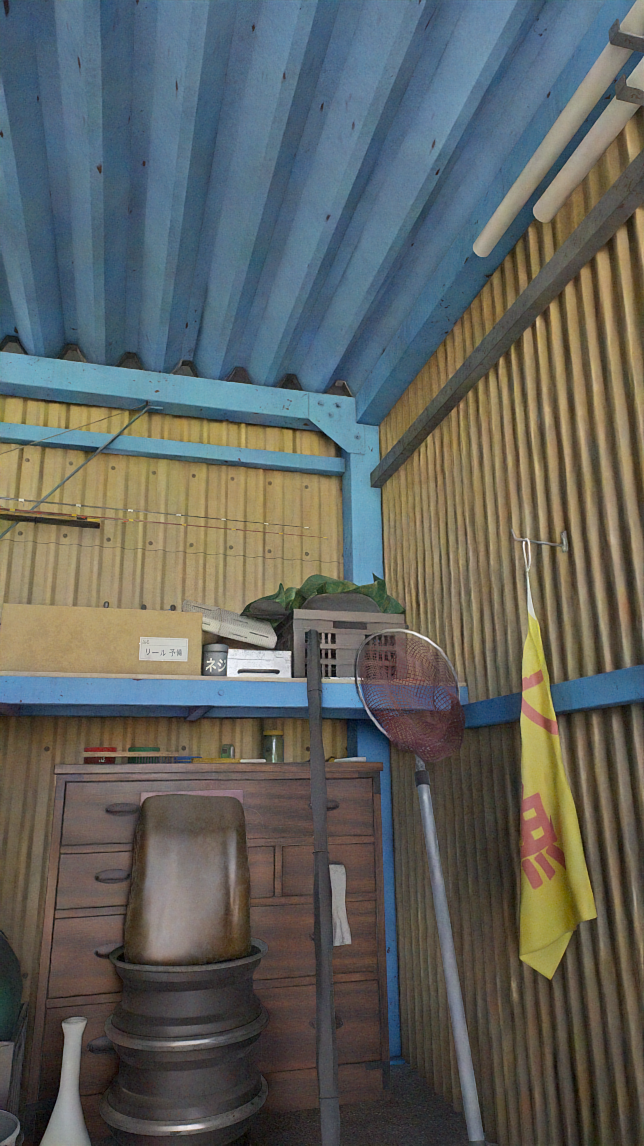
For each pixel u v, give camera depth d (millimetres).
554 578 1807
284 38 1642
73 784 2184
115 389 2828
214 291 2514
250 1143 1811
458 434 2376
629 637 1523
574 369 1755
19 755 2553
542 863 1520
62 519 2637
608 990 1524
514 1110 1843
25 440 2772
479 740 2125
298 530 3008
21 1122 2093
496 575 2066
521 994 1849
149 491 2908
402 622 2371
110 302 2514
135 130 1949
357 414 3041
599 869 1580
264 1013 1884
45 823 2520
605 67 1450
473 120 1859
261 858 2266
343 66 1781
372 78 1732
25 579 2687
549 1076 1701
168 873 1870
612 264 1670
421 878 2435
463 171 2086
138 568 2802
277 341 2711
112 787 2209
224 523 2937
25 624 1923
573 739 1698
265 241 2288
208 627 2275
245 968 1823
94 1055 2031
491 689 2047
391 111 1858
